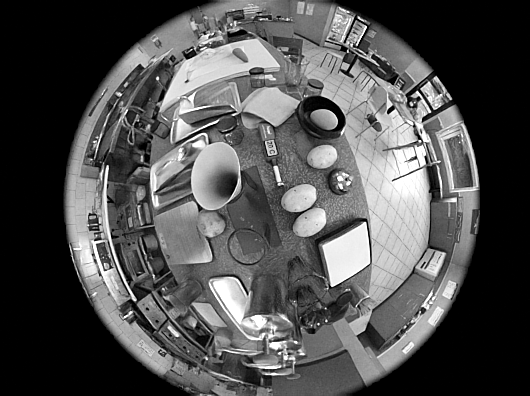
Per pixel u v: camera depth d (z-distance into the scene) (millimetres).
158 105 1048
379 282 1187
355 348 301
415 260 1187
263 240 197
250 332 158
